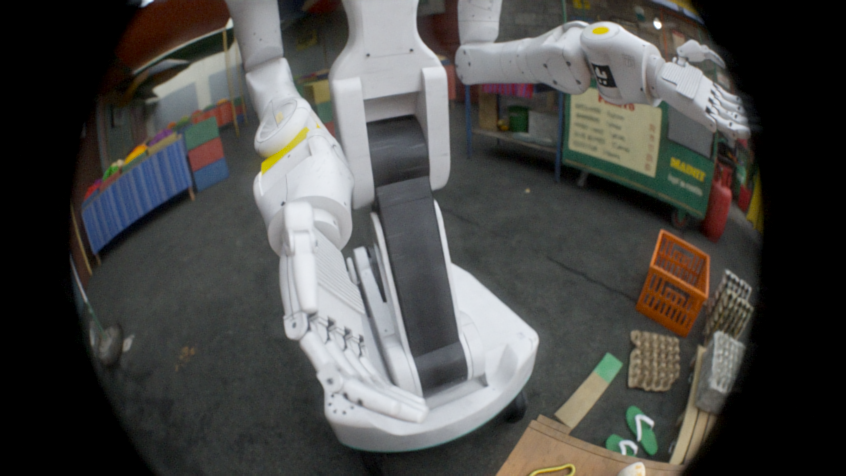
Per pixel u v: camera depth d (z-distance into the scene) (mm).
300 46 8707
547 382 963
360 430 571
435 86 496
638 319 1093
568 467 236
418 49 463
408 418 144
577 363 1000
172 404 847
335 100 458
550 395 915
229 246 1943
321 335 185
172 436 701
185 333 1234
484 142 3288
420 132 555
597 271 1410
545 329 1171
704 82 167
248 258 1796
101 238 1849
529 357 675
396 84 486
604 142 1835
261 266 1713
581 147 1997
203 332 1253
